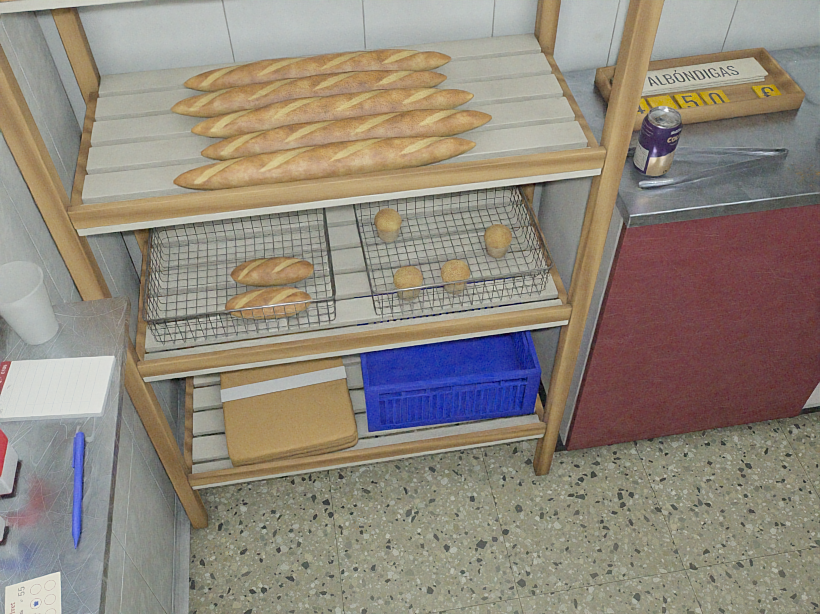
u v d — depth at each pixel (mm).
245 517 1967
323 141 1272
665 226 1403
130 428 1647
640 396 1822
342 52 1509
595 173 1284
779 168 1428
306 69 1397
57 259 1332
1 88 1006
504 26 1547
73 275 1262
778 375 1852
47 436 937
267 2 1433
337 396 1890
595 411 1839
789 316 1678
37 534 857
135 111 1393
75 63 1411
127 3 1392
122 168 1301
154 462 1810
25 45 1313
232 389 1904
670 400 1857
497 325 1540
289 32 1483
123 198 1257
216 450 1863
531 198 1839
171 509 1914
